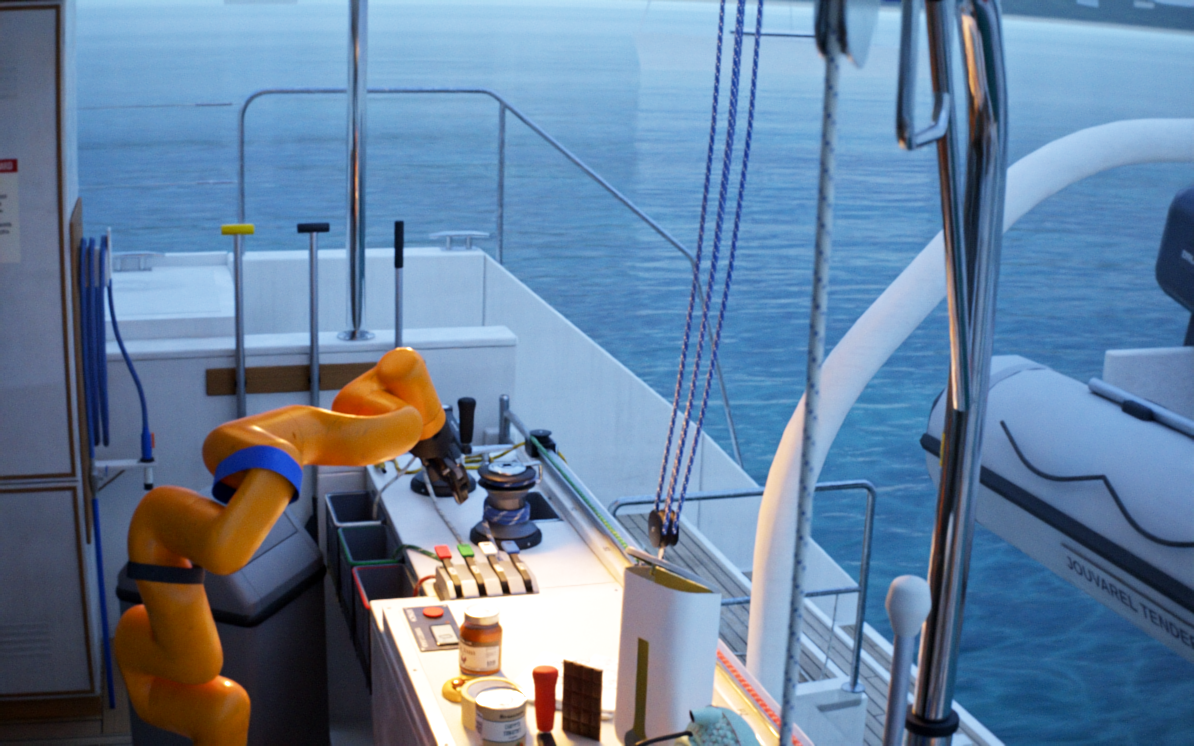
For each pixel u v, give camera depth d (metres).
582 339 5.614
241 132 5.160
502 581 2.827
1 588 3.781
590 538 3.165
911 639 1.625
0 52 3.462
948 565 1.709
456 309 5.468
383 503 3.414
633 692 2.175
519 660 2.525
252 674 3.218
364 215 4.440
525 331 5.555
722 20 2.661
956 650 1.740
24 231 3.586
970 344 1.645
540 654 2.530
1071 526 2.986
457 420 3.493
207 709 2.003
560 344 5.599
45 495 3.760
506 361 4.620
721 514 5.925
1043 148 2.838
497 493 3.137
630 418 5.735
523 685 2.405
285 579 3.312
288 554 3.373
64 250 3.628
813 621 5.489
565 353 5.612
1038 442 3.186
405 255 5.369
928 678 1.748
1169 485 2.793
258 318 5.269
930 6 1.252
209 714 2.001
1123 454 2.956
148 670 1.983
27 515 3.757
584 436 5.710
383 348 4.498
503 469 3.150
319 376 4.435
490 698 2.150
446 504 3.410
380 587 3.142
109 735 3.865
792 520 2.824
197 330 4.471
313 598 3.447
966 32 1.470
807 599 5.702
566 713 2.272
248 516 1.882
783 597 2.860
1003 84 1.538
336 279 5.316
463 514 3.350
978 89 1.539
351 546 3.355
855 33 0.963
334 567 3.479
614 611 2.742
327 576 3.748
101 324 3.764
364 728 3.821
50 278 3.634
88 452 4.013
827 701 4.251
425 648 2.548
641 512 5.804
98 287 3.940
